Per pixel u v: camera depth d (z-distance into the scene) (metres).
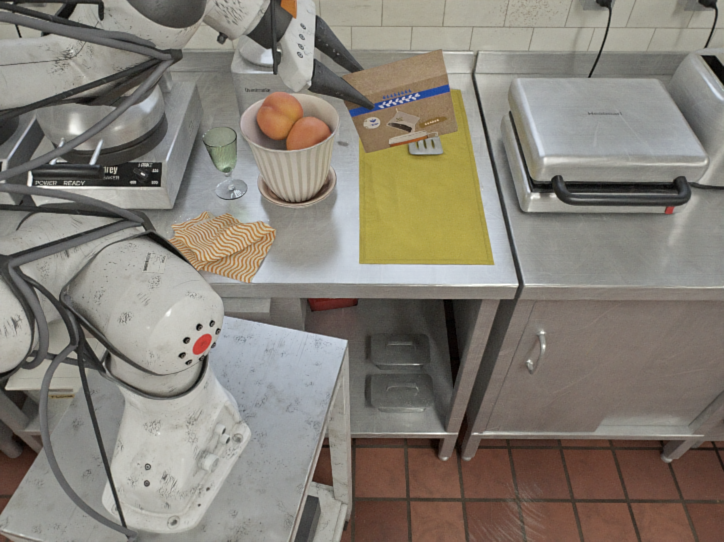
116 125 1.028
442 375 1.701
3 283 0.445
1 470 1.710
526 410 1.480
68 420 0.841
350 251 1.080
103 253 0.536
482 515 1.629
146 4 0.483
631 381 1.362
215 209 1.155
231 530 0.741
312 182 1.099
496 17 1.402
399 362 1.653
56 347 1.536
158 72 0.531
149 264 0.529
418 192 1.189
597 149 1.045
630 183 1.082
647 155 1.036
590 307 1.138
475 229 1.117
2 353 0.447
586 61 1.470
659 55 1.456
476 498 1.662
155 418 0.704
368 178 1.218
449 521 1.618
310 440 0.822
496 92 1.440
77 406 0.856
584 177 1.056
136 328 0.504
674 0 1.368
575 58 1.464
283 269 1.049
